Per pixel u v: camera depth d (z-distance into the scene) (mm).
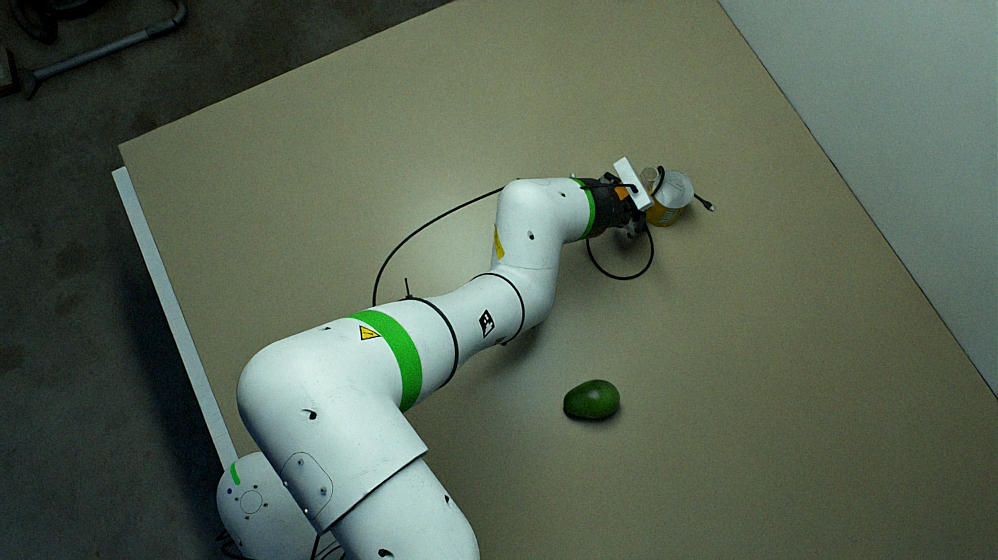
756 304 1181
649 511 1086
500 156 1260
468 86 1301
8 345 1900
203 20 2197
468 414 1129
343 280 1193
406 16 2202
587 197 933
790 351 1159
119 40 2134
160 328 1914
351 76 1307
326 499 525
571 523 1081
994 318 1062
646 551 1070
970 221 1019
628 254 1207
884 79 1049
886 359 1155
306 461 531
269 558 835
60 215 2009
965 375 1147
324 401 543
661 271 1198
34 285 1948
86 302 1935
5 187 2034
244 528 847
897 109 1052
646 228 1212
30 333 1909
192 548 1752
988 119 912
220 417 1130
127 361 1888
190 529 1765
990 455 1111
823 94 1194
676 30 1336
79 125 2091
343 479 524
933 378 1146
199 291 1187
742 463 1107
